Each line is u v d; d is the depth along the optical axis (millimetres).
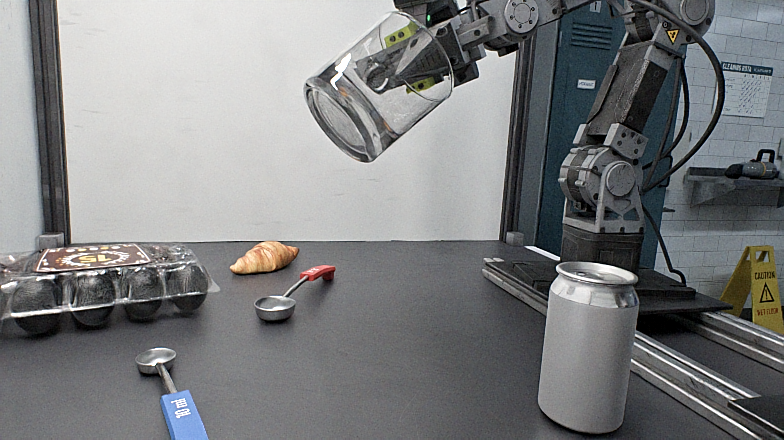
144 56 864
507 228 1083
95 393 399
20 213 763
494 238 1116
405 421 383
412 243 1033
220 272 751
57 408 376
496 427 381
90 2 831
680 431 390
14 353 460
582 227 652
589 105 2126
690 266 3076
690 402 424
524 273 668
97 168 877
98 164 877
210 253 861
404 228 1053
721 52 2855
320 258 867
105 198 889
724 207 3071
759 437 367
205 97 904
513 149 1055
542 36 2125
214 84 905
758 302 2878
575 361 368
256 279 725
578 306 362
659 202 2329
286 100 943
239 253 872
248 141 940
